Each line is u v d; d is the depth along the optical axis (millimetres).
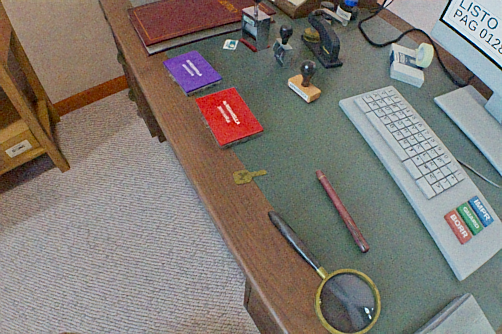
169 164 1350
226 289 1058
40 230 1110
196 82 537
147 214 1203
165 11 666
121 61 1138
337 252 387
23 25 1031
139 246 1122
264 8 695
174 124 495
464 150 512
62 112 1473
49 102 1340
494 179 477
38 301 945
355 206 428
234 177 441
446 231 398
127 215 1192
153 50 603
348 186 447
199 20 643
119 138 1418
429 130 503
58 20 1122
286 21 719
